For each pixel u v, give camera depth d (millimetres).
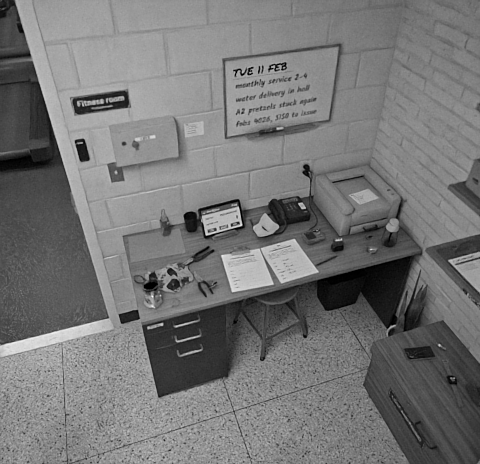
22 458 2411
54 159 4655
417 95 2332
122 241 2645
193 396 2671
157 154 2264
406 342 2393
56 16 1834
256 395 2673
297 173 2747
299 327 3040
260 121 2419
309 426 2530
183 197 2589
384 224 2637
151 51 2036
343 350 2901
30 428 2534
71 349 2923
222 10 2024
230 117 2348
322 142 2660
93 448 2448
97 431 2518
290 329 3028
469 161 2091
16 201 4121
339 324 3056
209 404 2632
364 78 2479
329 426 2529
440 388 2192
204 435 2496
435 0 2086
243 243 2556
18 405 2637
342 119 2604
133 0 1885
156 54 2051
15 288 3324
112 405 2633
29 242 3701
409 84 2378
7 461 2400
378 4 2239
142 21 1946
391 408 2408
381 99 2604
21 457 2415
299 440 2472
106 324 3066
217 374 2679
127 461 2396
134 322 3082
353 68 2418
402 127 2501
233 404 2631
